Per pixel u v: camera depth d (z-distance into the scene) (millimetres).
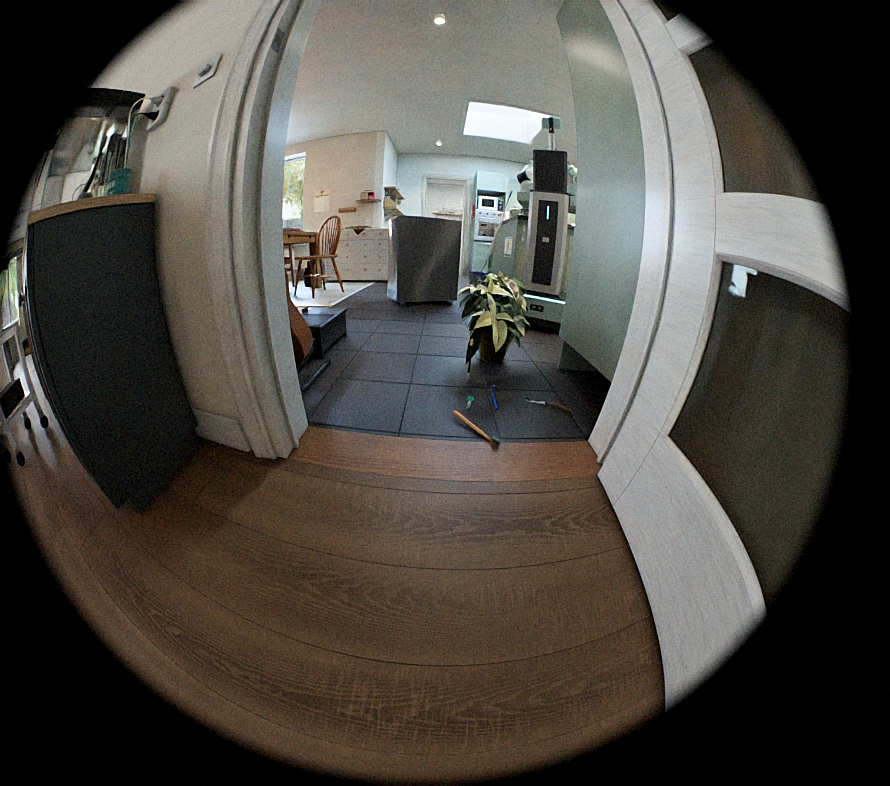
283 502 477
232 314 436
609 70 371
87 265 184
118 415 299
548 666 169
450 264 2287
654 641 121
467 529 457
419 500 527
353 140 3396
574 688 109
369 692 146
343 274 3766
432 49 1284
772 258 96
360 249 3600
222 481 487
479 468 621
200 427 588
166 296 441
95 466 202
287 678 136
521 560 380
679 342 330
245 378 494
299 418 684
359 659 202
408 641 242
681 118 167
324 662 185
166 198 339
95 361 239
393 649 227
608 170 643
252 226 407
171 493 397
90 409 218
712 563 124
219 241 377
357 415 811
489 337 1151
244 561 322
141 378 379
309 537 411
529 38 903
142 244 329
